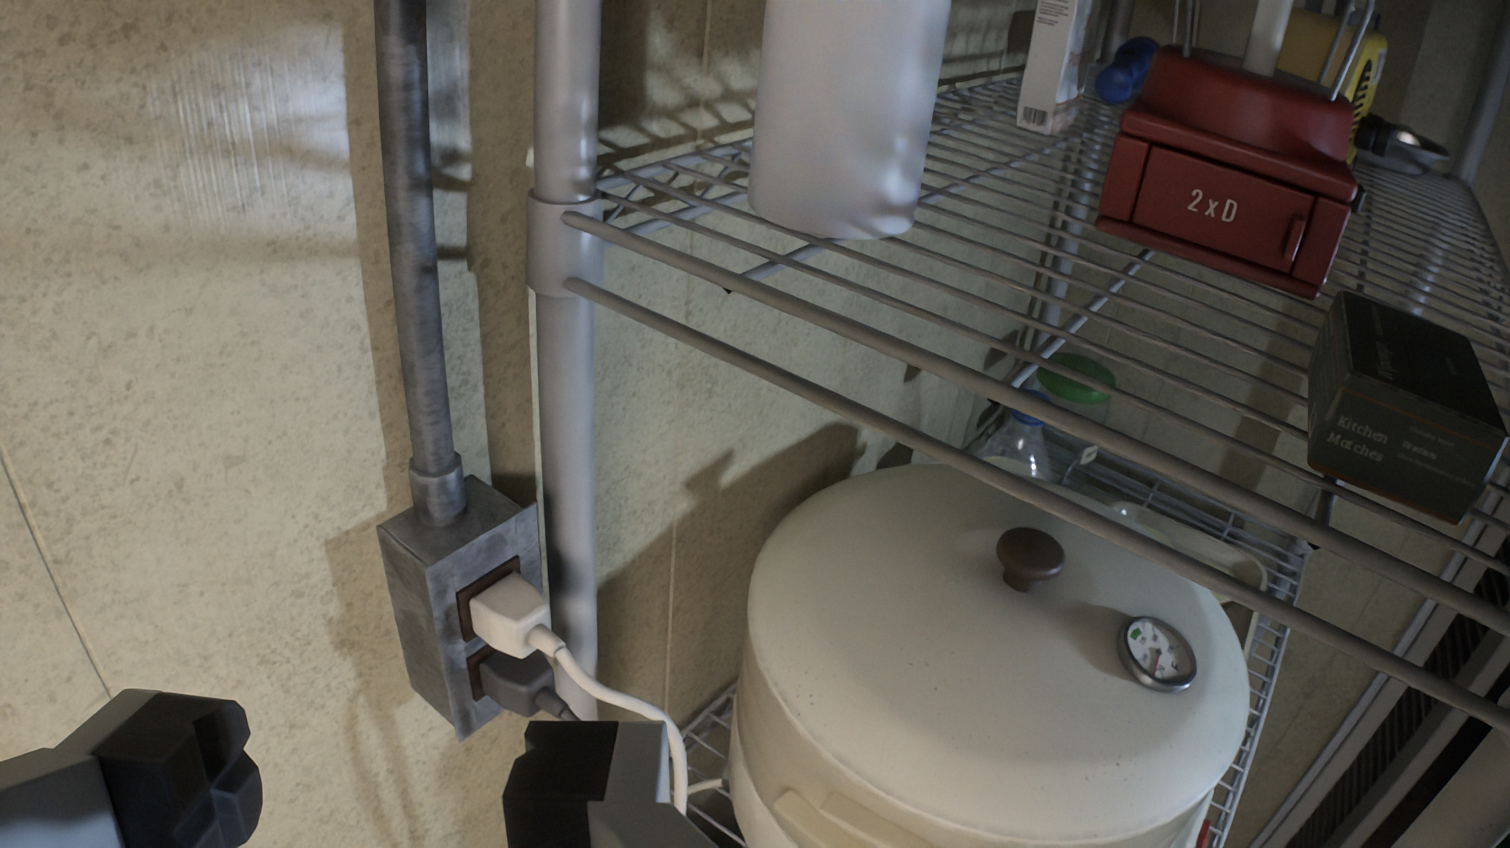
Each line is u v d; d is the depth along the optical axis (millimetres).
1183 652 492
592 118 324
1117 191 365
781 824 512
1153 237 366
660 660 629
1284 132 324
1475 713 193
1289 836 1176
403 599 377
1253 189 335
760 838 542
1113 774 426
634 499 521
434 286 319
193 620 302
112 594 268
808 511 602
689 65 410
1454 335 249
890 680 466
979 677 466
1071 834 410
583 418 391
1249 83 323
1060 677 468
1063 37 491
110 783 75
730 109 449
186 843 78
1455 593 189
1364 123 521
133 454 260
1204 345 991
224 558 305
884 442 818
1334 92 316
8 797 65
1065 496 623
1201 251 358
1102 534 248
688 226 334
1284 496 992
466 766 484
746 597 706
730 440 586
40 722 256
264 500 312
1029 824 412
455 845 504
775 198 334
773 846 527
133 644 282
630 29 370
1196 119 341
